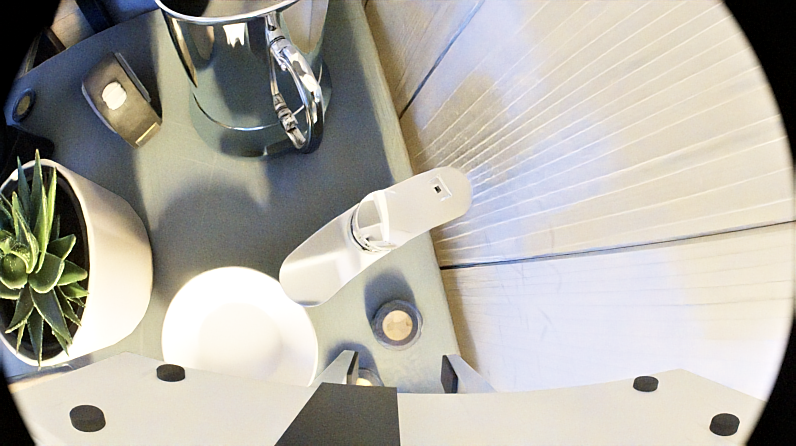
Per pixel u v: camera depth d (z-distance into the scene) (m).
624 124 0.109
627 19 0.089
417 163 0.313
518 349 0.221
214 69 0.147
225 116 0.200
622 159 0.115
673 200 0.096
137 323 0.214
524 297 0.204
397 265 0.274
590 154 0.131
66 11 0.657
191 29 0.116
